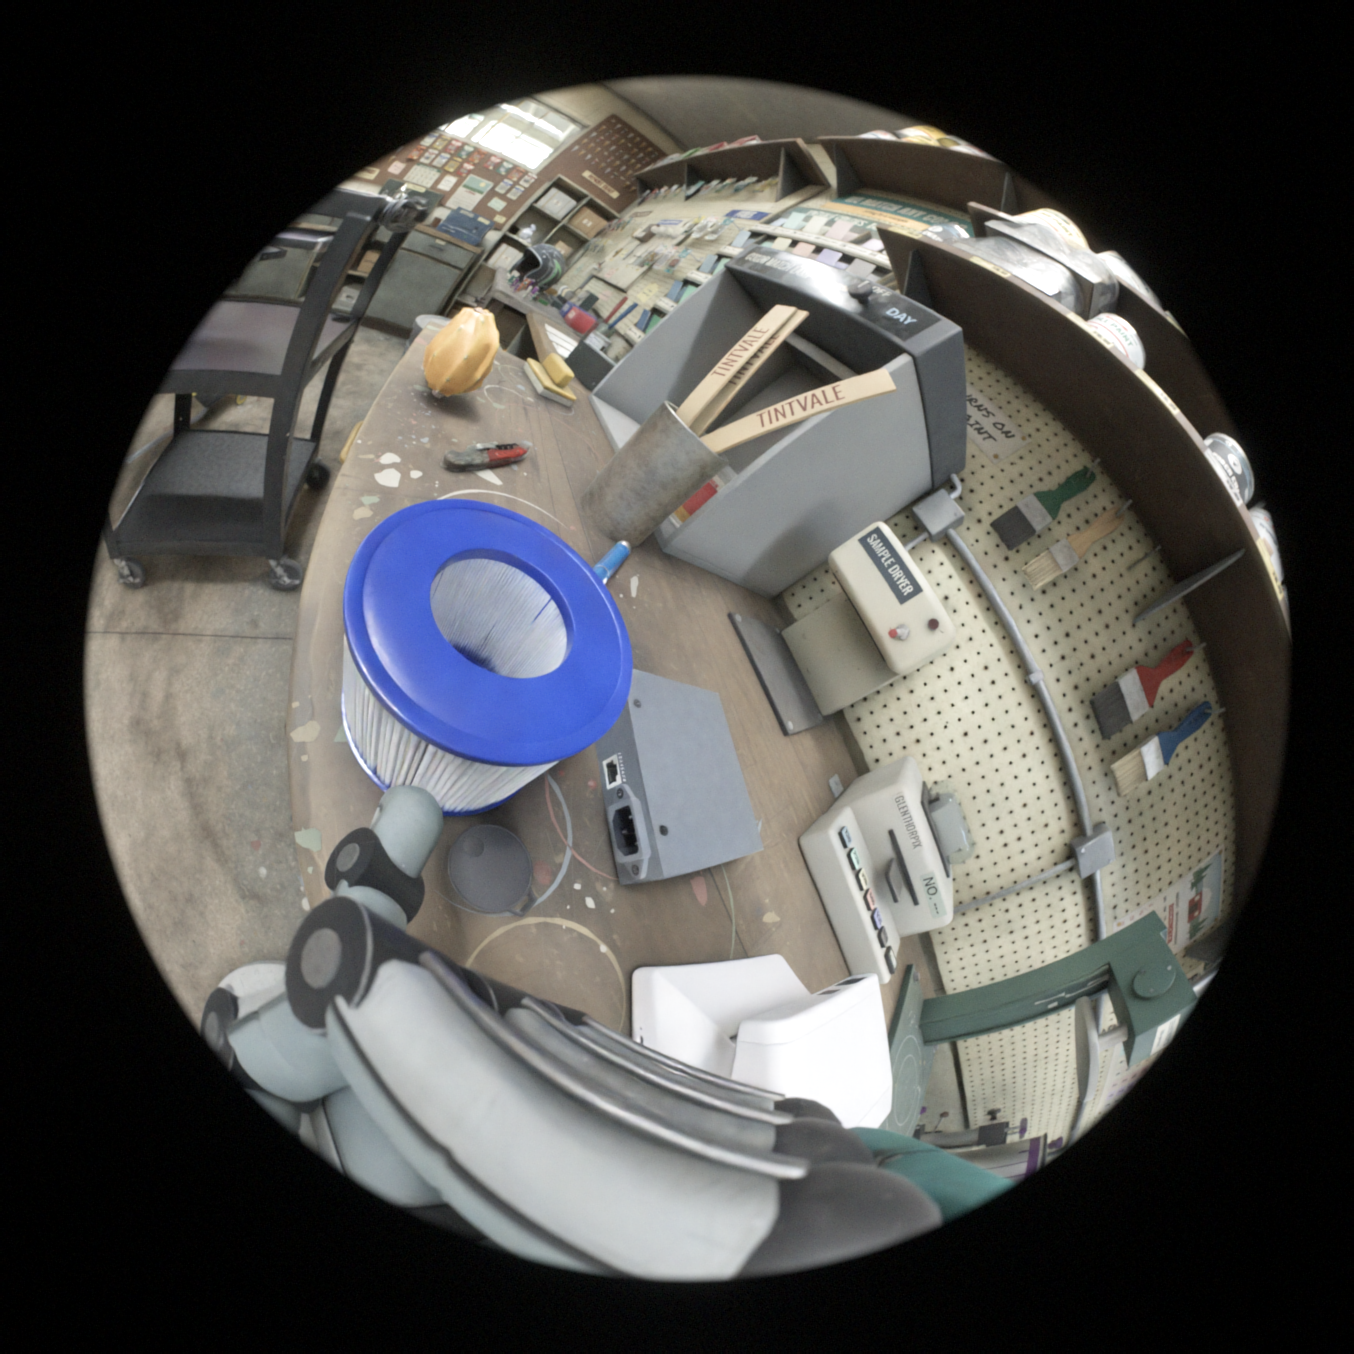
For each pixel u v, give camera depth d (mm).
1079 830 311
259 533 458
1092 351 127
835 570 381
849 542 367
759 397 637
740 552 470
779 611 668
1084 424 241
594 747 207
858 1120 65
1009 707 409
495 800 137
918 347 210
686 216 832
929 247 210
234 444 355
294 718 89
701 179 693
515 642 153
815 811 375
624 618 291
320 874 74
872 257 395
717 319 448
